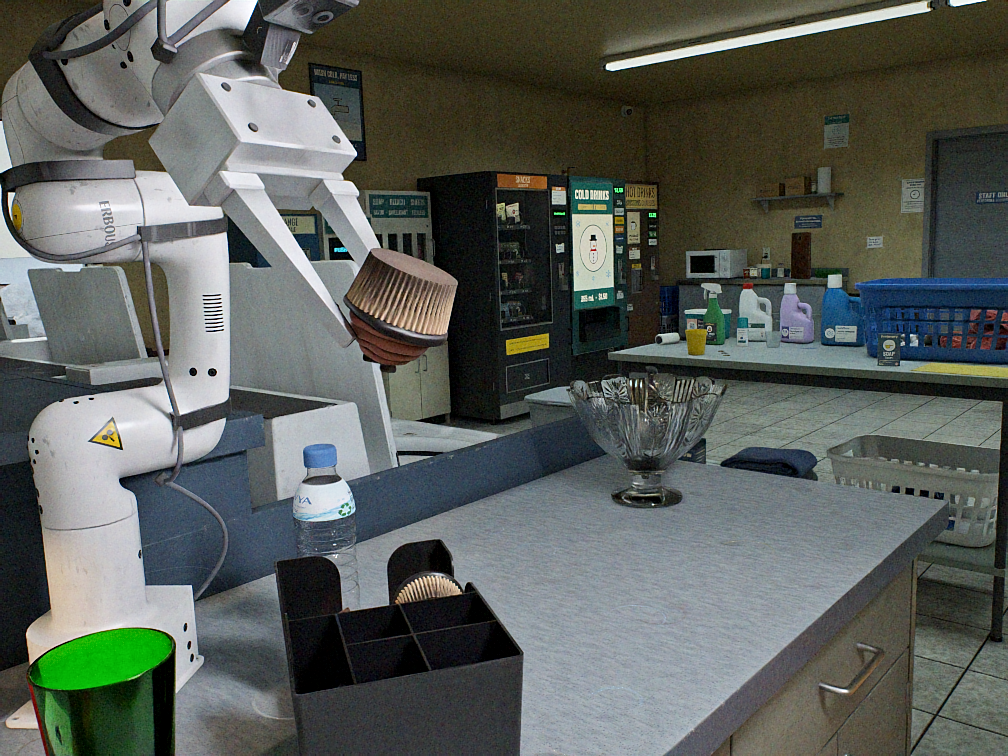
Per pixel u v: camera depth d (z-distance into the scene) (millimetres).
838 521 1235
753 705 816
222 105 492
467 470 1380
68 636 767
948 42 6459
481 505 1373
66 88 602
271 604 1016
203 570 1040
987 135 6991
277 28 520
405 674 661
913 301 3022
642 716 749
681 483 1455
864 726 1188
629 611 961
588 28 5637
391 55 6216
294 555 1139
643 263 7807
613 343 7392
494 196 6098
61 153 702
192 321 809
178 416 796
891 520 1231
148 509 982
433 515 1329
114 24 543
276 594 1045
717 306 3691
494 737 624
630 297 7686
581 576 1067
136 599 797
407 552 863
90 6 4719
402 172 6494
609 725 737
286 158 529
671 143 8782
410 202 6255
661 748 701
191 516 1023
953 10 5515
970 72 6966
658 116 8835
